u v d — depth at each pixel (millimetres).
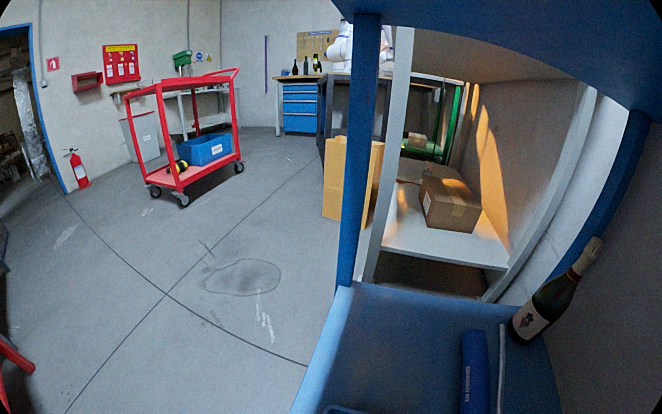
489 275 756
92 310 478
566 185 357
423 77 1417
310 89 2585
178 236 955
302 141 2721
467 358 300
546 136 473
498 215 784
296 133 3021
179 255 840
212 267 805
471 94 1113
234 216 1148
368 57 254
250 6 2562
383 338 391
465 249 639
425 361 337
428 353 351
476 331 335
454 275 810
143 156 2054
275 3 2472
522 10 99
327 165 1035
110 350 387
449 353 344
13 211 872
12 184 1789
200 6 2250
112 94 1572
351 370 331
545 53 160
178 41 2232
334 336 396
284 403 403
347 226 417
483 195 969
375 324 421
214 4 2478
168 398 340
